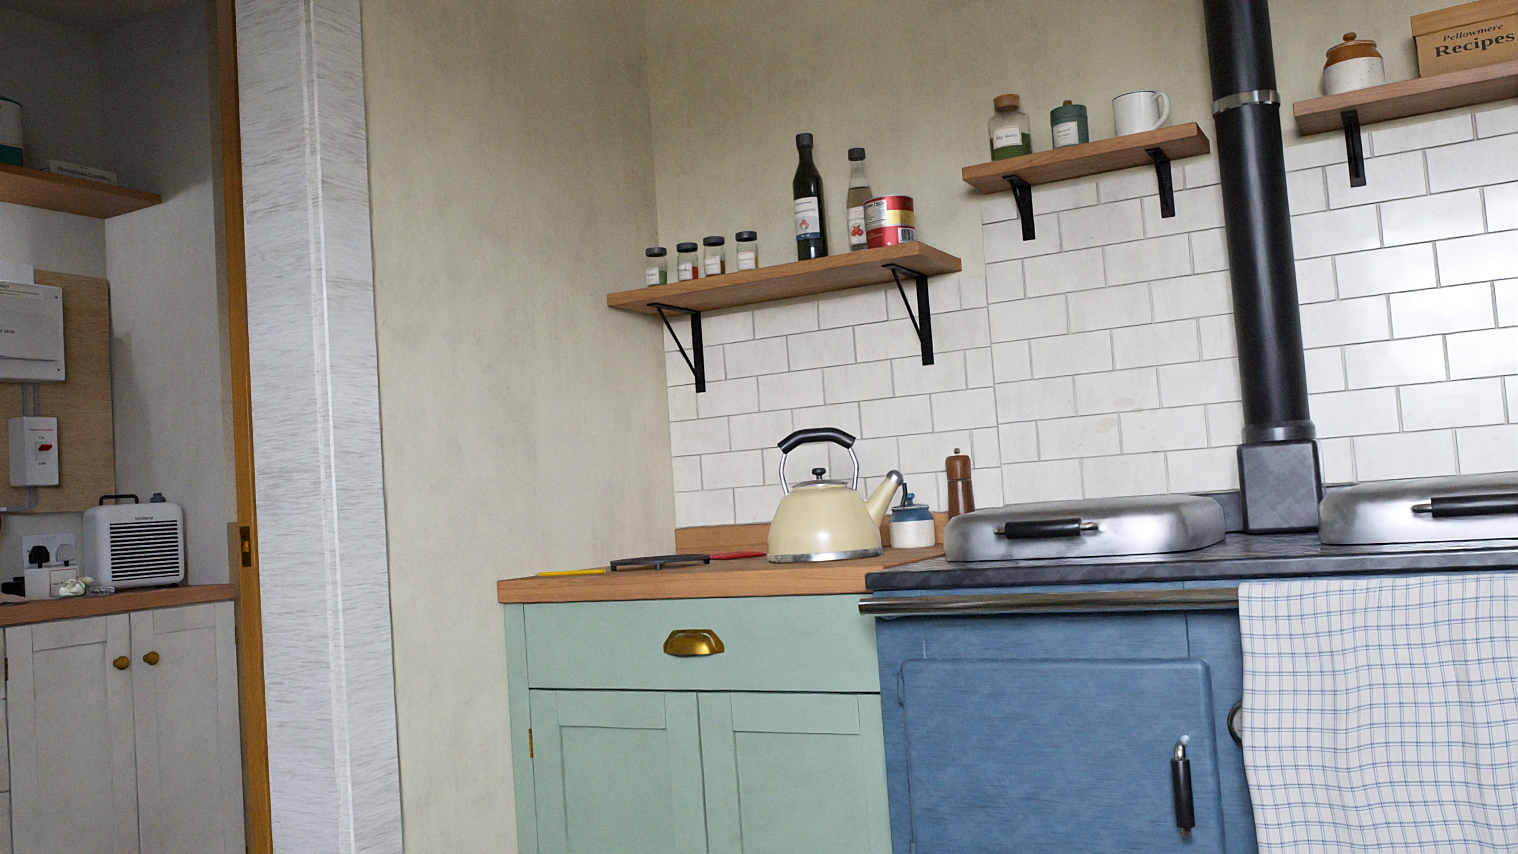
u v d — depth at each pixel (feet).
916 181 8.086
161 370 11.194
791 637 6.259
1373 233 6.757
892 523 7.669
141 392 11.324
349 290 6.278
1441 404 6.581
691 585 6.496
